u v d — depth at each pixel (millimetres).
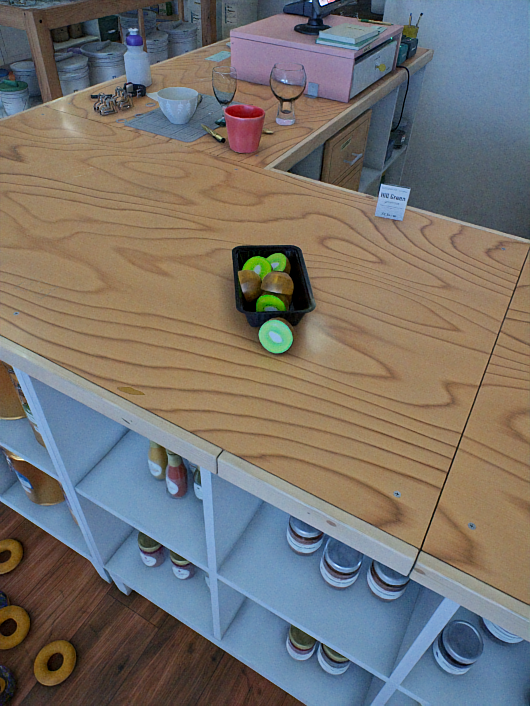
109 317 871
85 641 1403
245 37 1752
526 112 2417
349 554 921
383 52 1841
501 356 837
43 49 2925
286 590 960
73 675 1344
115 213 1126
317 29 1772
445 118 2607
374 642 901
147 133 1461
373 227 1124
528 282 993
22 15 2833
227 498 864
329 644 902
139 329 852
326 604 945
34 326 848
